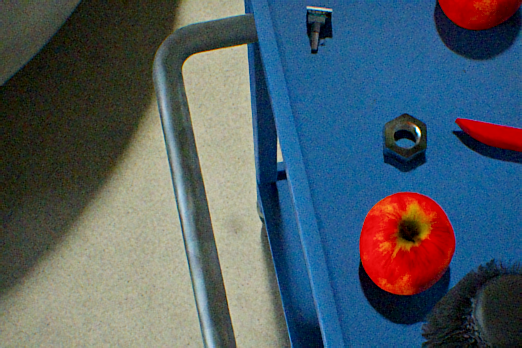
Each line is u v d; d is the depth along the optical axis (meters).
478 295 0.432
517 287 0.430
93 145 1.521
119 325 1.458
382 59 0.716
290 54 0.713
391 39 0.720
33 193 1.498
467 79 0.715
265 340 1.464
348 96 0.708
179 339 1.458
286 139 0.675
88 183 1.506
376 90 0.710
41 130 1.522
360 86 0.710
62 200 1.498
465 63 0.718
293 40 0.716
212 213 1.505
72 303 1.463
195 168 0.676
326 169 0.694
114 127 1.529
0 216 1.488
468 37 0.723
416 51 0.718
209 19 1.579
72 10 1.280
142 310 1.465
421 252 0.624
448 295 0.469
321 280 0.653
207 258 0.660
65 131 1.524
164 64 0.690
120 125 1.530
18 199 1.495
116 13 1.574
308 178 0.690
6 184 1.500
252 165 1.525
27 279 1.467
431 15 0.726
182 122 0.682
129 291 1.471
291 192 0.682
